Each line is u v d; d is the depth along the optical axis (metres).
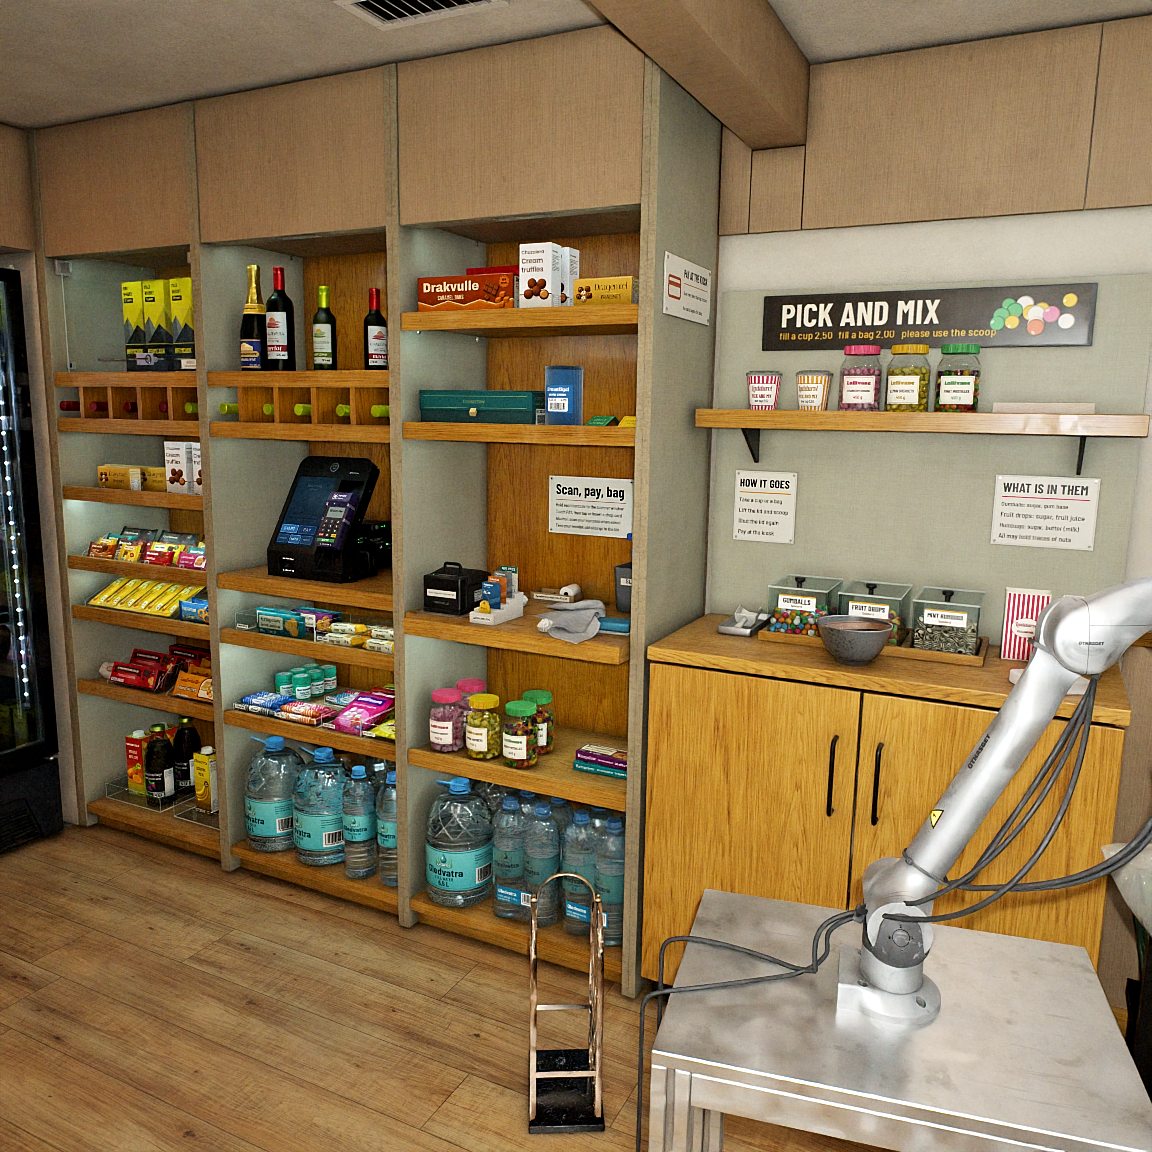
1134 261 1.953
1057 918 1.789
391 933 2.551
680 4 1.462
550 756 2.474
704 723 2.059
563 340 2.539
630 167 1.979
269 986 2.307
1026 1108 0.859
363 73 2.242
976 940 1.136
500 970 2.390
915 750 1.863
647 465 2.053
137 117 2.588
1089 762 1.725
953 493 2.154
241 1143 1.813
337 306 2.862
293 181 2.380
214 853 2.929
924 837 0.979
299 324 2.908
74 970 2.359
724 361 2.349
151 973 2.352
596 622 2.197
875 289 2.167
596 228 2.358
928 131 2.075
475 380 2.613
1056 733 1.743
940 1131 0.860
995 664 1.988
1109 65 1.910
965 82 2.029
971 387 2.009
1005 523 2.111
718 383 2.387
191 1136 1.828
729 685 2.020
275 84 2.372
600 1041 1.829
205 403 2.620
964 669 1.944
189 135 2.508
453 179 2.173
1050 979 1.059
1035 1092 0.880
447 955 2.452
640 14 1.500
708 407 2.368
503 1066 2.039
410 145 2.212
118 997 2.254
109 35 2.077
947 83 2.045
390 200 2.253
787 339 2.266
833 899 1.983
